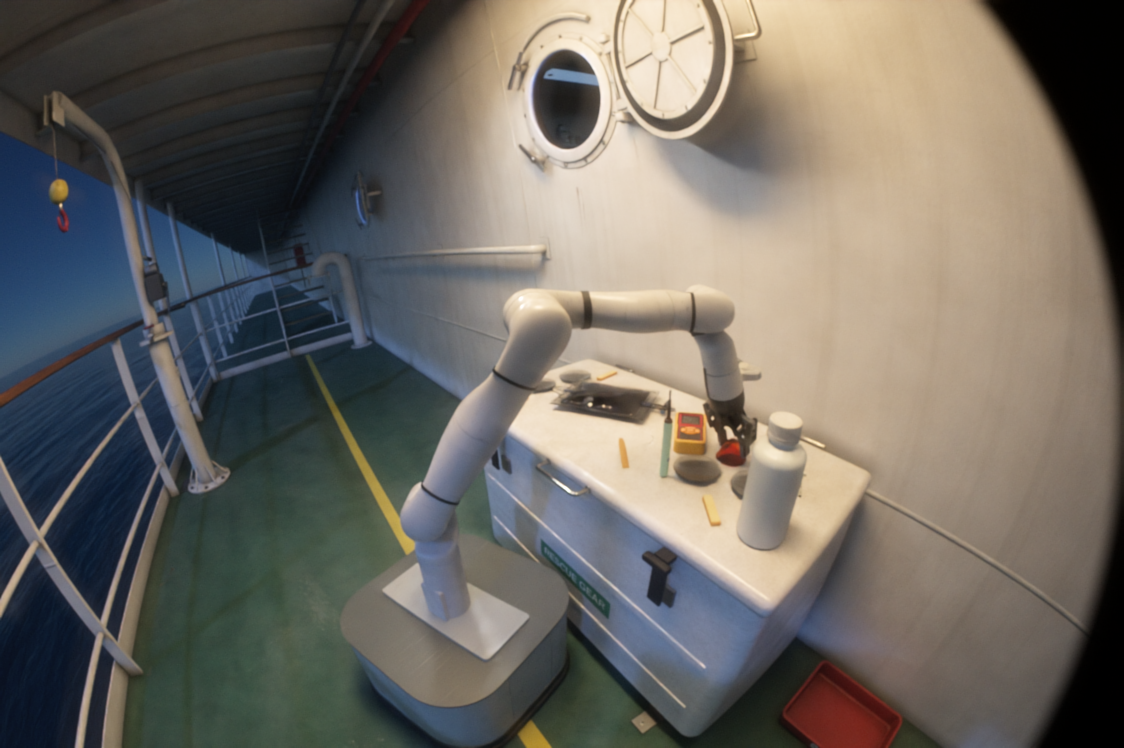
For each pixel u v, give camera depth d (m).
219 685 1.076
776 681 0.769
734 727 0.707
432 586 0.883
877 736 0.453
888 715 0.467
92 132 1.166
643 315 0.615
